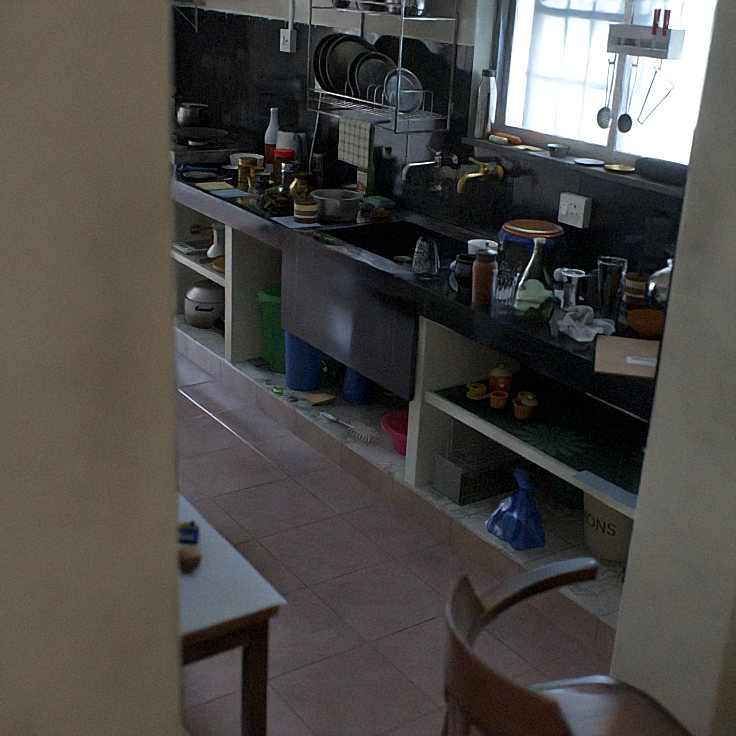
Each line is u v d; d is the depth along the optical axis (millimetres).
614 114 3334
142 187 1045
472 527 3172
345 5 3998
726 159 1849
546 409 3201
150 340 1105
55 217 1005
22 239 993
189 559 1877
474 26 3665
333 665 2691
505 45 3721
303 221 3826
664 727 1826
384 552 3223
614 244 3291
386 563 3164
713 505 1997
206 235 4844
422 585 3062
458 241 3751
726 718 2117
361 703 2559
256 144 5046
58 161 989
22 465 1067
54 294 1029
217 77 5260
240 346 4355
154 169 1046
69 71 968
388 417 3660
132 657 1223
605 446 2970
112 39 981
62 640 1161
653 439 2094
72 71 970
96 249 1039
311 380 4099
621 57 3274
